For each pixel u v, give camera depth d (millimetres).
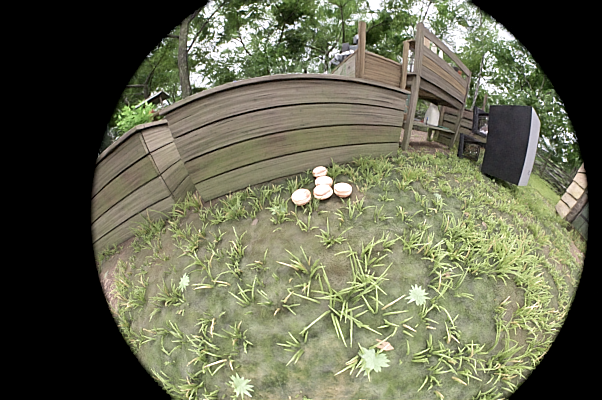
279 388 153
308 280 373
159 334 126
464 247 442
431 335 226
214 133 481
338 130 810
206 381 108
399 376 178
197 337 187
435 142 2207
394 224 545
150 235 403
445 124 1933
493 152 948
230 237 474
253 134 597
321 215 581
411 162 1067
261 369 180
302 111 641
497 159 922
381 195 696
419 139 2167
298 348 234
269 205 631
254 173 732
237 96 434
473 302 278
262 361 195
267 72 5934
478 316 241
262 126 595
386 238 457
